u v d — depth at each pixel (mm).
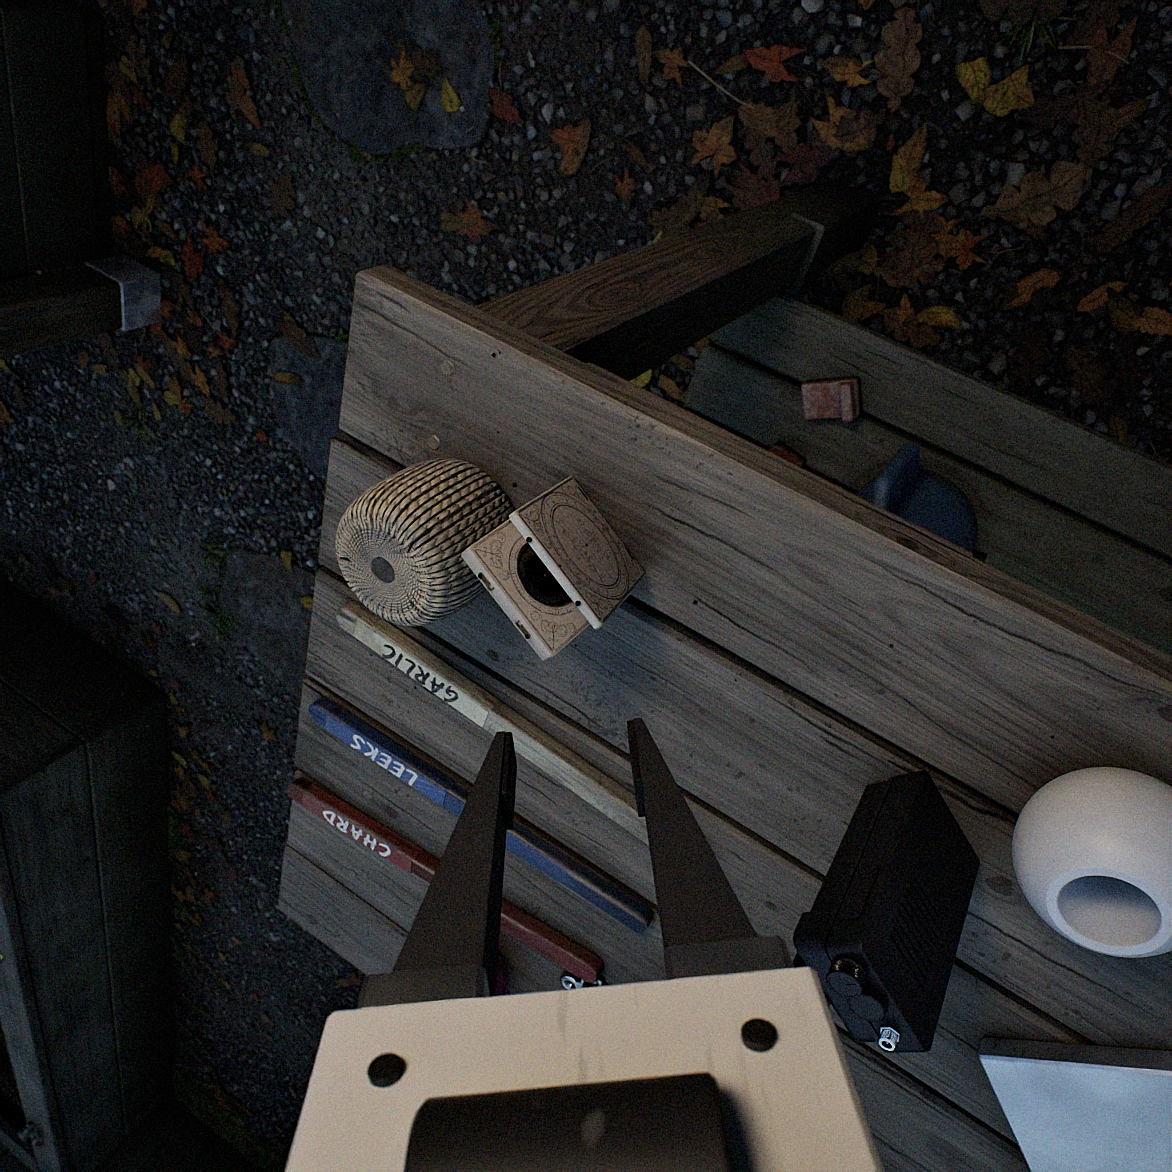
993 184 1033
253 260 1620
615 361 629
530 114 1252
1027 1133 490
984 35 978
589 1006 173
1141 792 358
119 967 2958
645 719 511
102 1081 3273
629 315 614
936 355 1140
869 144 1068
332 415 1681
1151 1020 439
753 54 1085
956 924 408
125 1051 3304
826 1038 162
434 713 599
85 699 2356
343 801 697
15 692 2333
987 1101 514
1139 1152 459
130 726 2371
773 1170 142
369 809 686
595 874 587
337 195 1470
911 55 1010
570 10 1171
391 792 662
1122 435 1074
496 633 538
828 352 940
